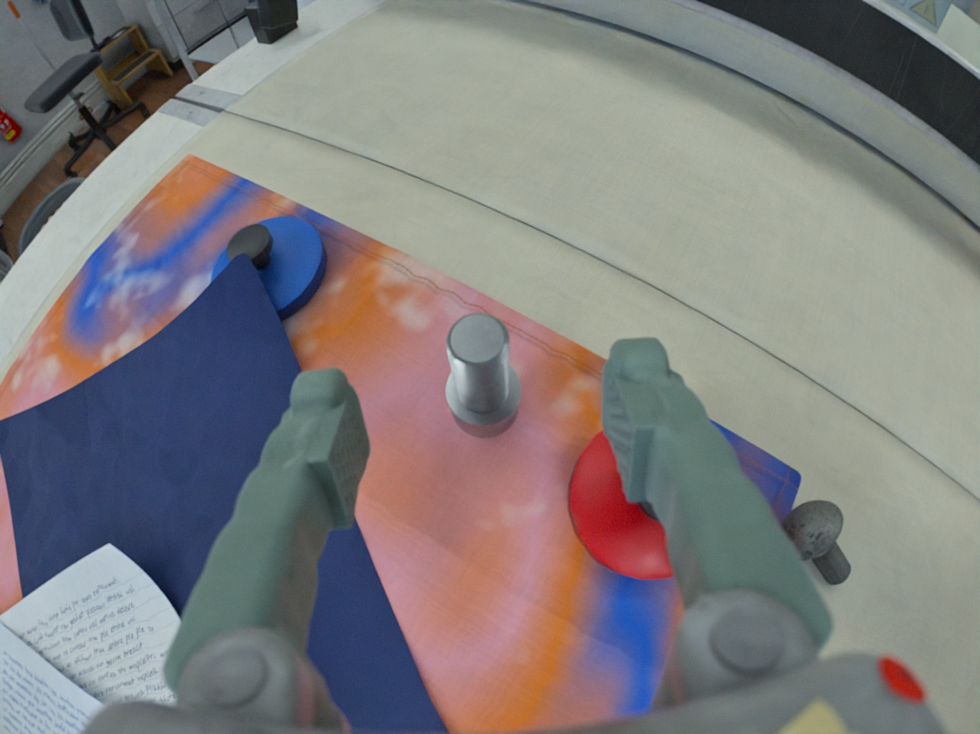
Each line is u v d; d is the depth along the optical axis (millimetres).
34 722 122
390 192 248
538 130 268
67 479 180
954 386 195
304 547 80
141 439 190
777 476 181
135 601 153
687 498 74
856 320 213
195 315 205
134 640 149
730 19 167
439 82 293
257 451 186
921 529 165
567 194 245
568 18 338
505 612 163
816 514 149
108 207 264
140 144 294
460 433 192
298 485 87
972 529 161
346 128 274
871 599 155
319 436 102
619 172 252
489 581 167
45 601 148
